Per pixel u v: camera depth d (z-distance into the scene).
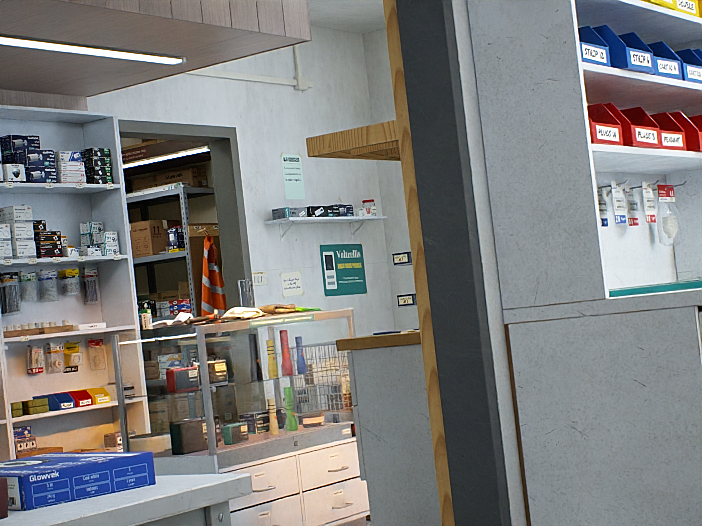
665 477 2.845
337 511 5.719
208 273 10.382
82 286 7.508
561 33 2.945
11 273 7.004
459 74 3.016
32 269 7.236
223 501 1.577
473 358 2.980
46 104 7.452
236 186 8.655
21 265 7.088
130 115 7.974
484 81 3.055
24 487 1.488
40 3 5.491
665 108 3.813
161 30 6.227
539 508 3.014
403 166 3.088
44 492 1.504
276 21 6.593
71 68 6.865
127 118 7.951
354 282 9.587
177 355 10.578
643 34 3.626
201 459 5.179
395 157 3.515
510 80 3.018
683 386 2.816
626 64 3.113
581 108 2.924
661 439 2.847
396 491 3.745
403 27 3.053
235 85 8.775
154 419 10.733
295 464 5.530
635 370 2.874
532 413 3.016
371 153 3.429
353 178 9.719
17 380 7.073
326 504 5.664
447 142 2.999
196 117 8.438
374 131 3.131
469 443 2.993
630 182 3.687
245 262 8.644
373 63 9.965
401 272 9.889
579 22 3.363
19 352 7.104
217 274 10.374
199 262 10.497
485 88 3.055
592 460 2.937
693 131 3.429
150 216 11.266
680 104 3.760
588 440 2.941
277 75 9.141
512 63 3.014
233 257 8.674
